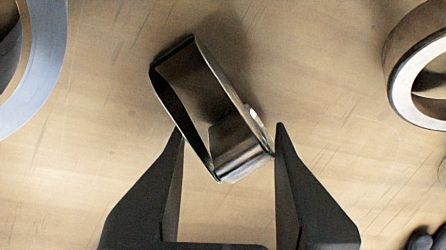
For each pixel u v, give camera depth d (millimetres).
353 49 259
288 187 203
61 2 154
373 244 400
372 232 387
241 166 218
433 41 217
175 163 209
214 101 257
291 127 284
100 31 214
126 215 181
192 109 256
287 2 230
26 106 176
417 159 339
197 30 227
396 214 379
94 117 243
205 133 269
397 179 348
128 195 190
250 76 253
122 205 185
